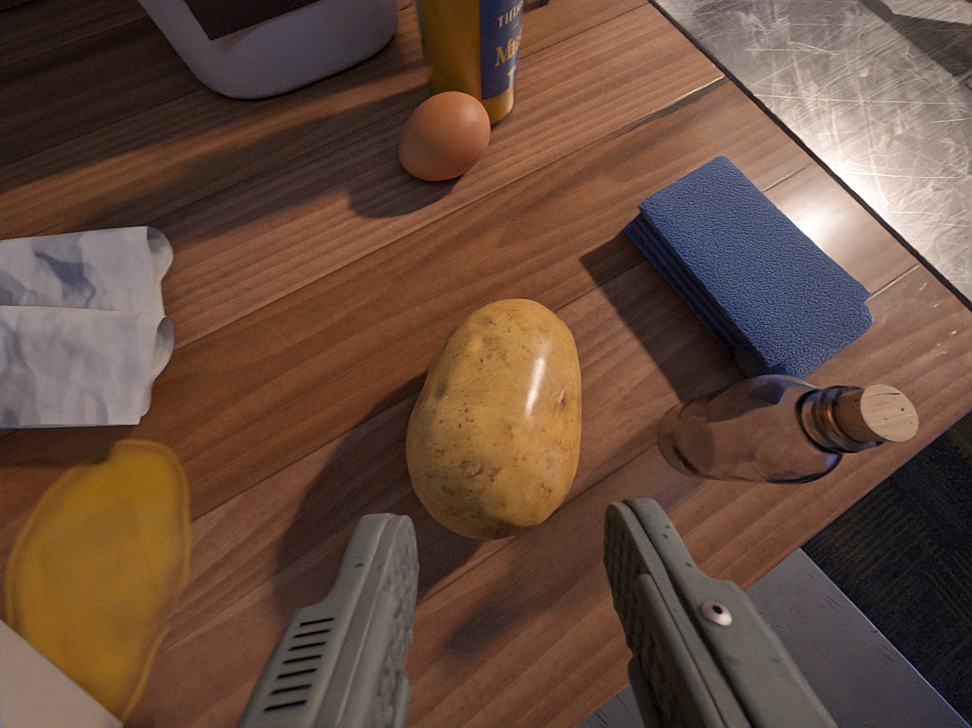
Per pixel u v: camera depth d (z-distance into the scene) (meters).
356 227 0.228
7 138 0.243
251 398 0.197
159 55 0.266
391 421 0.195
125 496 0.182
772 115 0.259
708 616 0.057
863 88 0.266
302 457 0.189
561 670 0.165
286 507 0.182
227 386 0.199
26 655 0.159
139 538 0.177
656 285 0.219
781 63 0.272
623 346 0.208
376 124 0.251
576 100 0.259
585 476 0.188
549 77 0.265
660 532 0.075
